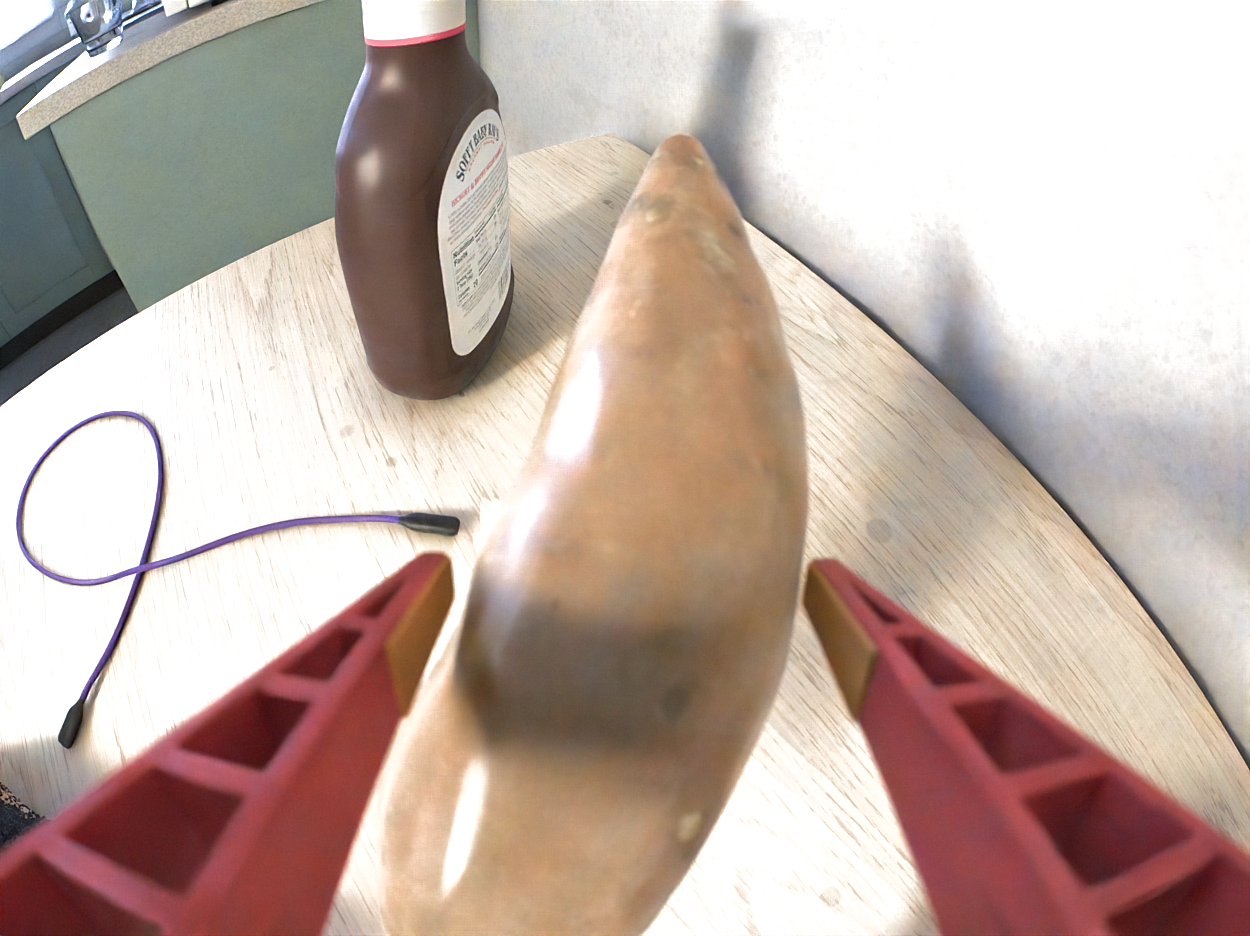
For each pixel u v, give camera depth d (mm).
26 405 292
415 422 298
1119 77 166
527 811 71
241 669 217
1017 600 257
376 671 64
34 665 195
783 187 401
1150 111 162
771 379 96
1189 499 227
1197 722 213
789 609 90
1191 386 207
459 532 264
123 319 1426
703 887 186
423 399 294
